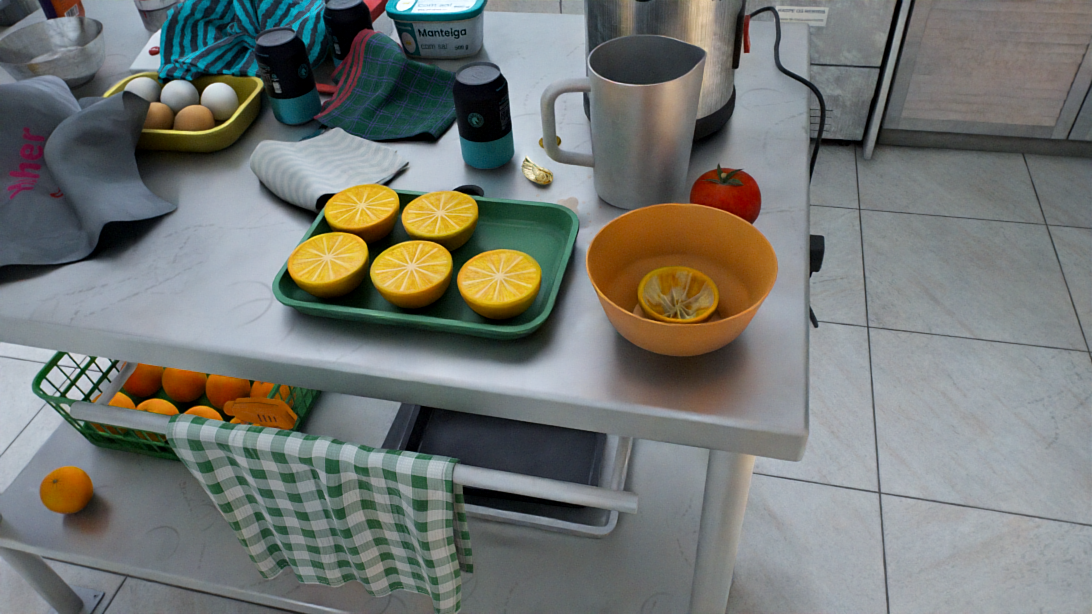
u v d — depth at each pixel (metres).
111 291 0.773
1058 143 2.241
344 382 0.693
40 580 1.367
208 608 1.454
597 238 0.671
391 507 0.718
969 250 2.007
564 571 1.145
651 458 1.274
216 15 1.063
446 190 0.856
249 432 0.698
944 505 1.501
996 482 1.528
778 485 1.557
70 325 0.742
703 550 0.804
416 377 0.667
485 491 1.219
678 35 0.789
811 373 1.755
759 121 0.911
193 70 0.994
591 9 0.823
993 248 2.006
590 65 0.758
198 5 1.047
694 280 0.687
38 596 1.495
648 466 1.264
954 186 2.199
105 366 1.923
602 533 1.140
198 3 1.047
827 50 2.139
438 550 0.731
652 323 0.594
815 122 2.319
